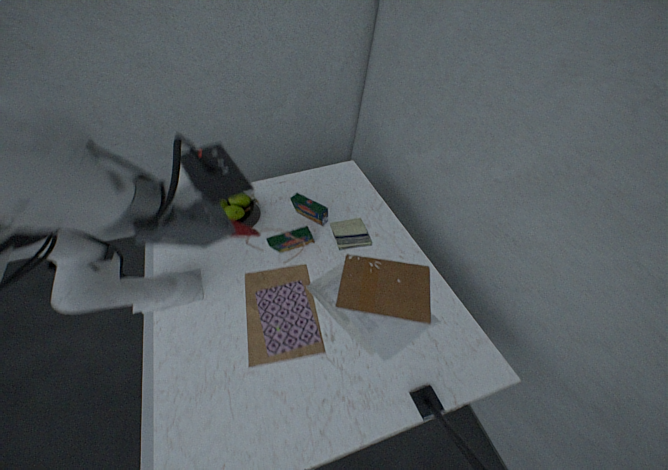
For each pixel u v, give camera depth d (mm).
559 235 360
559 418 512
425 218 735
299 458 398
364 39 633
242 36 550
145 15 469
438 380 457
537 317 462
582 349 397
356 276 578
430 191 650
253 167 1104
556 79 290
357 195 738
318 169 811
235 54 586
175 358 489
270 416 431
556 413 515
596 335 365
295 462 396
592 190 298
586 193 306
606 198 288
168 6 464
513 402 662
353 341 500
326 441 410
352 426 420
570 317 395
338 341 500
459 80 423
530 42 300
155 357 490
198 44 543
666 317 278
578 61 265
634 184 260
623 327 325
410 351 486
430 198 664
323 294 557
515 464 798
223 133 840
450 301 543
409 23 485
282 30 560
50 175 109
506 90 352
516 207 412
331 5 535
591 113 271
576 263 352
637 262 283
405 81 569
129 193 146
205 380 465
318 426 421
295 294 559
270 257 619
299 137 973
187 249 639
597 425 426
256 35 556
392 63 591
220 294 565
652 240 263
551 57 286
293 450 404
